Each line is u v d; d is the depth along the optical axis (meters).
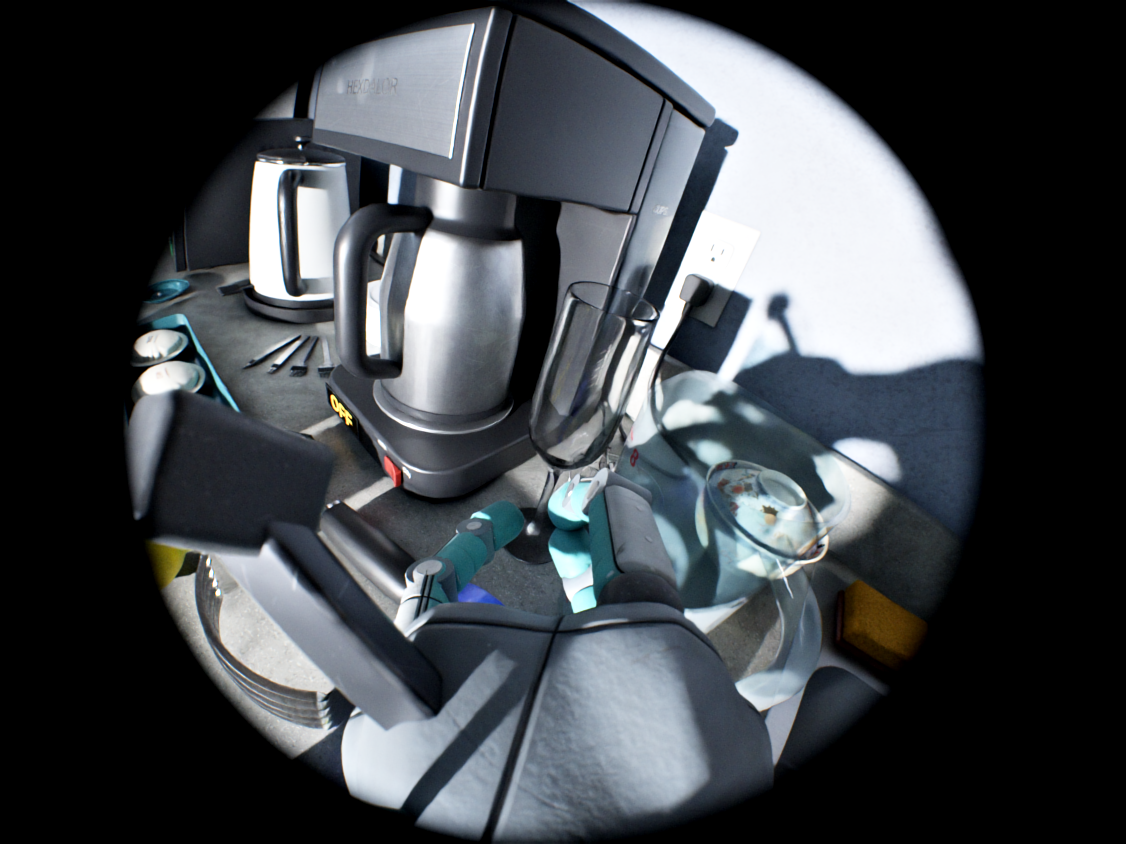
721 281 0.409
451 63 0.144
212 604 0.195
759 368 0.418
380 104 0.183
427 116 0.164
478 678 0.056
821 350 0.370
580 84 0.177
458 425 0.343
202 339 0.421
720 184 0.378
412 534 0.297
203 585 0.183
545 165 0.194
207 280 0.544
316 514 0.051
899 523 0.342
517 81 0.153
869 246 0.311
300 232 0.448
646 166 0.257
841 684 0.286
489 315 0.286
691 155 0.385
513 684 0.056
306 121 0.537
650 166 0.261
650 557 0.087
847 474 0.365
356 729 0.069
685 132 0.379
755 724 0.062
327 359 0.447
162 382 0.311
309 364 0.437
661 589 0.076
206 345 0.414
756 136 0.338
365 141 0.205
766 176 0.347
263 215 0.427
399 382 0.316
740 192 0.368
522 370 0.418
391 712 0.050
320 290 0.501
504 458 0.348
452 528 0.311
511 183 0.186
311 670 0.202
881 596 0.317
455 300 0.271
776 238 0.362
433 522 0.311
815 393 0.387
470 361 0.302
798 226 0.345
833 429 0.386
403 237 0.262
